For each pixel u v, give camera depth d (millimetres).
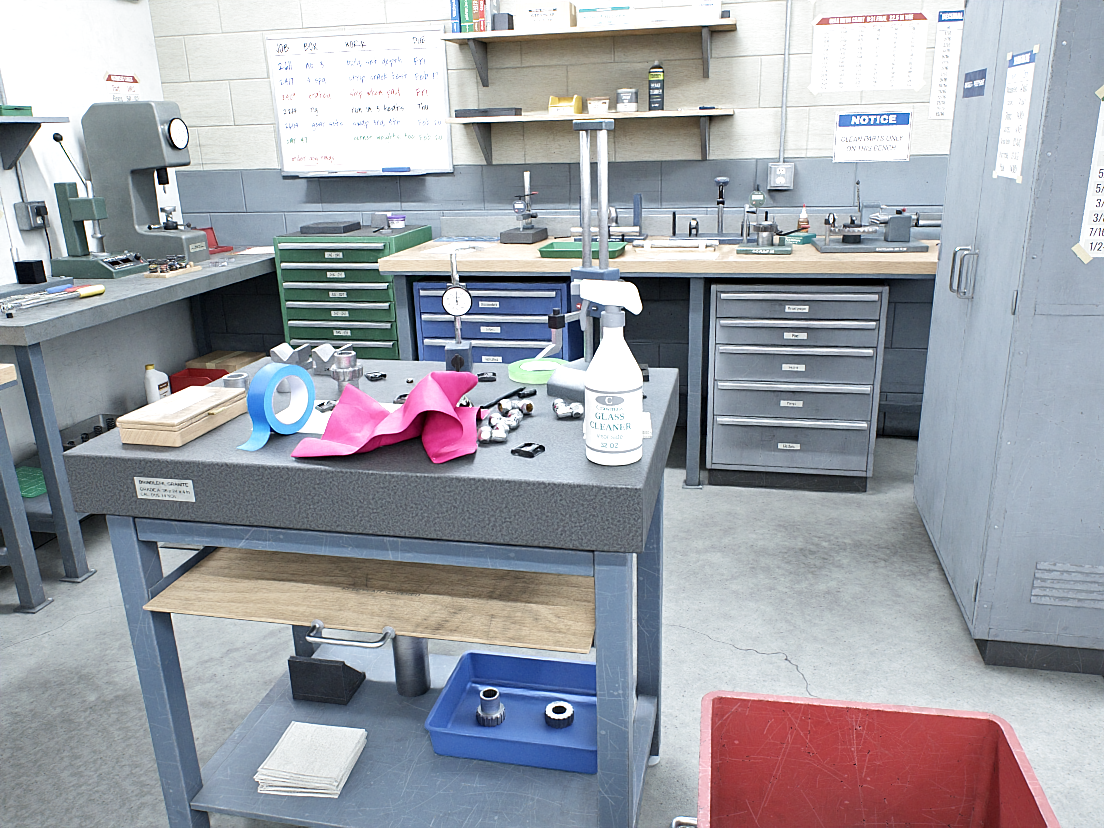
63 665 2374
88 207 3355
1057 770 1887
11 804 1877
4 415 3336
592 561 1256
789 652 2338
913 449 3757
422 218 4078
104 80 3780
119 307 2908
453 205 4027
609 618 1273
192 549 3020
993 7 2274
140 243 3683
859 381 3170
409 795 1587
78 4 3618
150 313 4133
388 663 1987
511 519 1217
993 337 2156
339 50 3906
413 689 1861
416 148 3969
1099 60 1790
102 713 2169
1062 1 1770
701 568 2797
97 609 2655
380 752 1701
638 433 1232
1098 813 1767
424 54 3832
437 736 1666
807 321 3128
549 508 1199
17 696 2245
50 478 2726
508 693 1862
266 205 4224
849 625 2455
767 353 3210
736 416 3310
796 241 3441
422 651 1848
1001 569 2162
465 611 1387
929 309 3725
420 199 4051
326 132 4035
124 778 1944
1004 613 2195
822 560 2825
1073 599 2146
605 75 3711
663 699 2161
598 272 1517
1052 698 2121
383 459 1283
